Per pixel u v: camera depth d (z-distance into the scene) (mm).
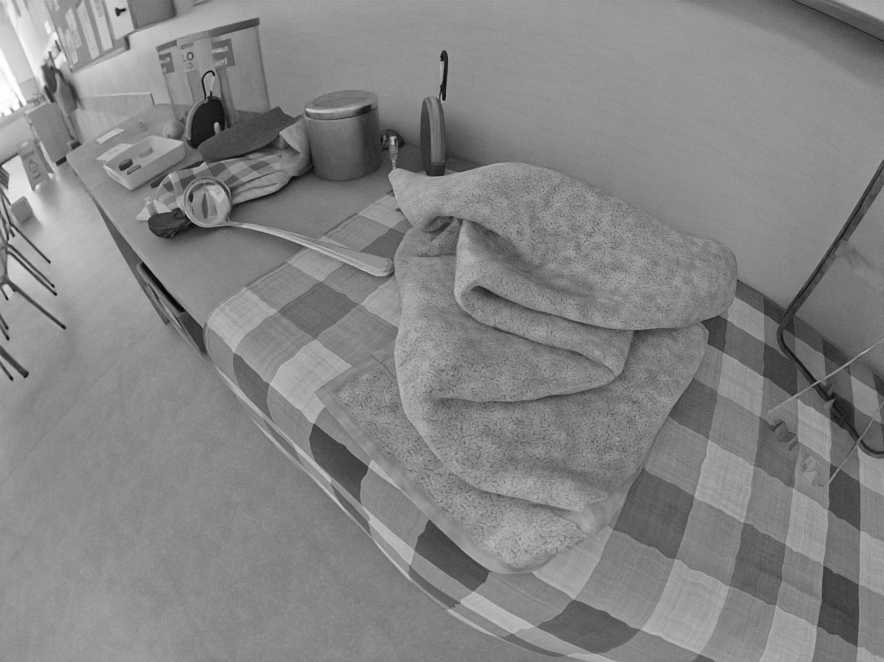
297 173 421
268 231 334
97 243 1698
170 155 466
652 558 168
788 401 234
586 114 334
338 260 320
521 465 183
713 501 190
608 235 263
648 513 187
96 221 1877
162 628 625
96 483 850
